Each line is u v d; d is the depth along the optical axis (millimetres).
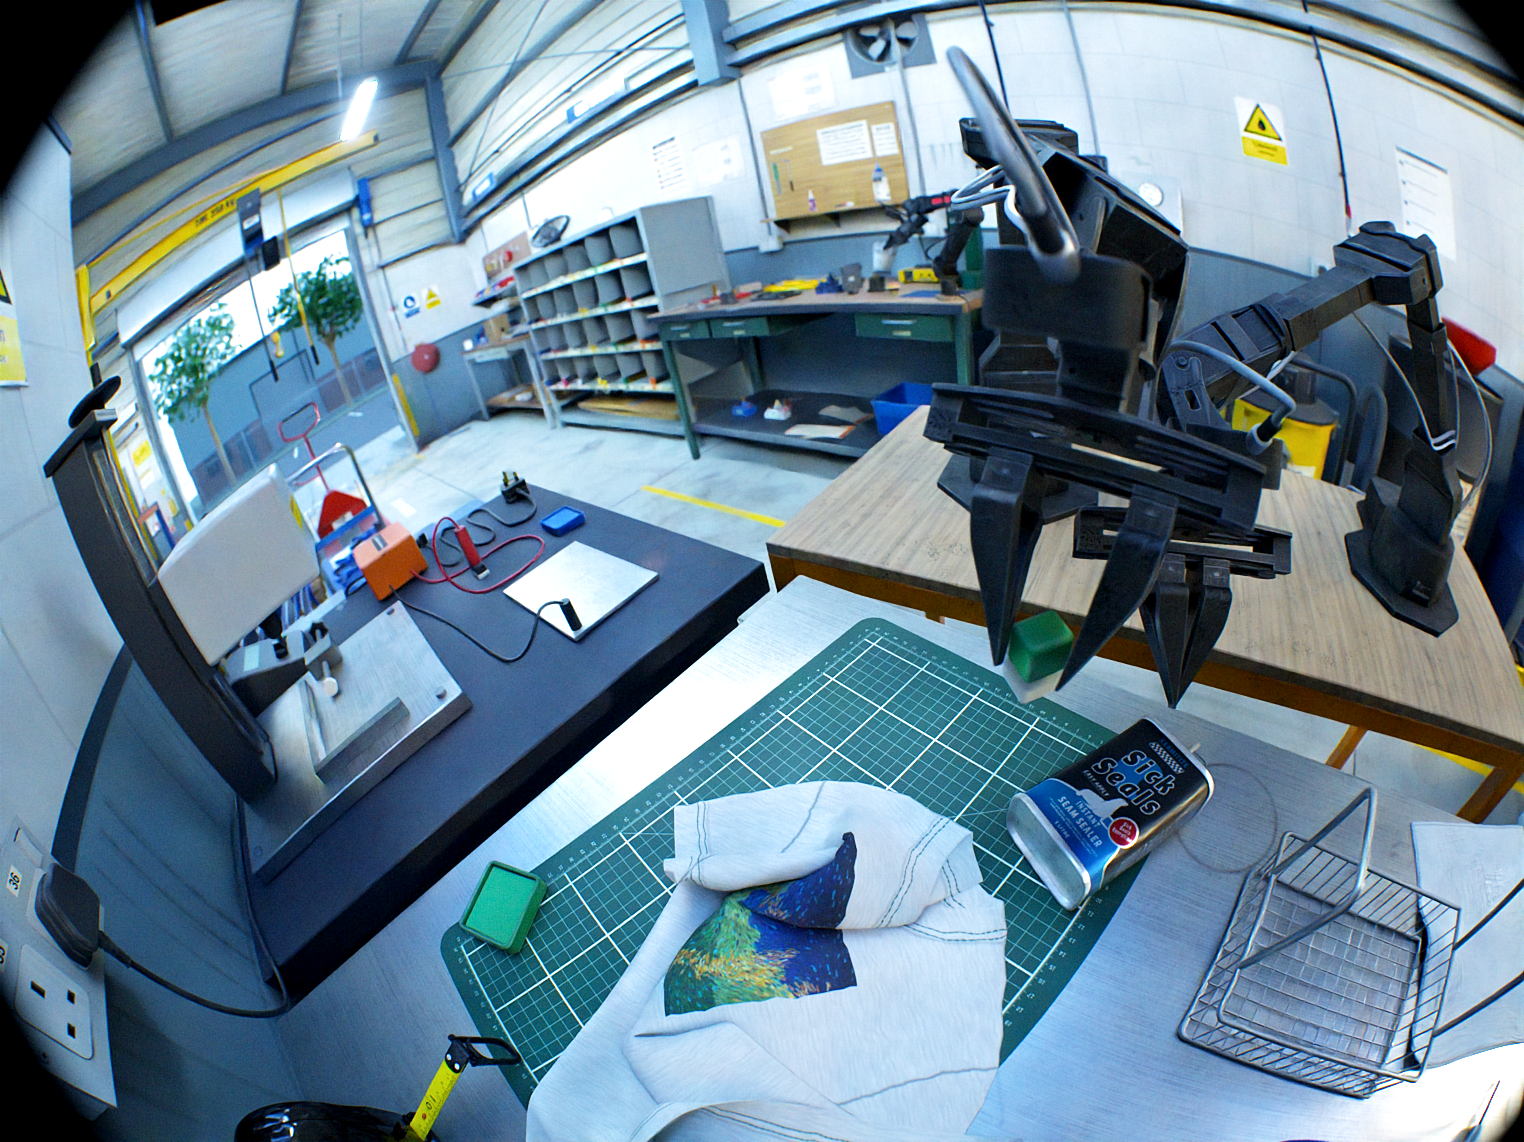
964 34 1422
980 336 2433
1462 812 243
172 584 260
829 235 2583
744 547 2382
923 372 2763
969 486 670
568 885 327
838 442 2565
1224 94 935
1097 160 1349
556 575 649
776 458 3083
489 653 556
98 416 154
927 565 571
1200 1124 125
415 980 263
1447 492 268
